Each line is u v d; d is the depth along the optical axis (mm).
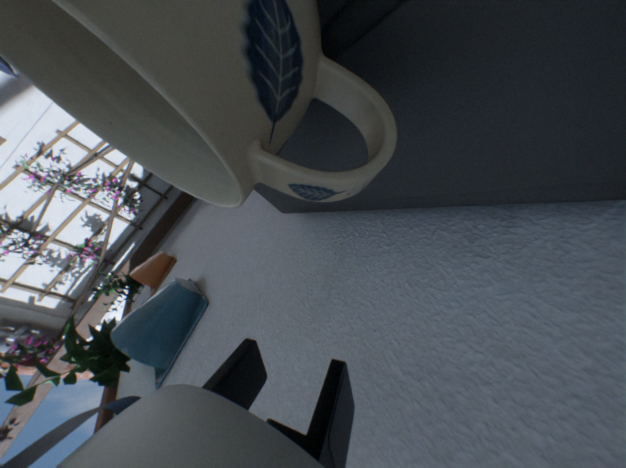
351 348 161
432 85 81
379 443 119
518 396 95
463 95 79
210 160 108
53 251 1009
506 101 75
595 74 59
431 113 90
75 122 1024
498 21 59
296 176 59
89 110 76
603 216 109
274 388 187
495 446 91
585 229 111
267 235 376
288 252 298
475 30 62
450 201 137
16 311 918
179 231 1170
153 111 95
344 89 79
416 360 130
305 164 168
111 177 1134
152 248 1052
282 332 219
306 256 265
